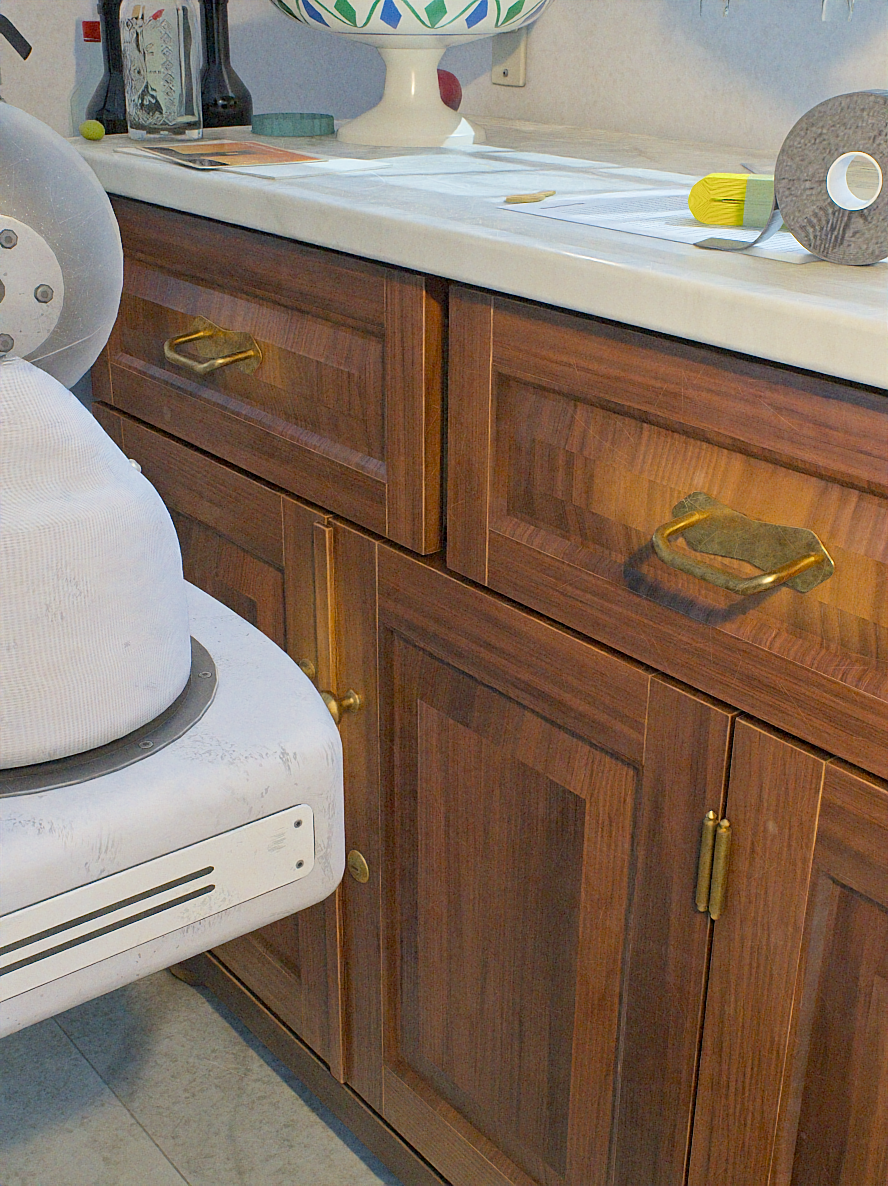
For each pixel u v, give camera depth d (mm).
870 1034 752
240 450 1123
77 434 488
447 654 969
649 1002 890
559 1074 991
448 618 958
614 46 1337
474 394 876
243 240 1042
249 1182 1327
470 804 994
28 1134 1379
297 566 1098
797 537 704
